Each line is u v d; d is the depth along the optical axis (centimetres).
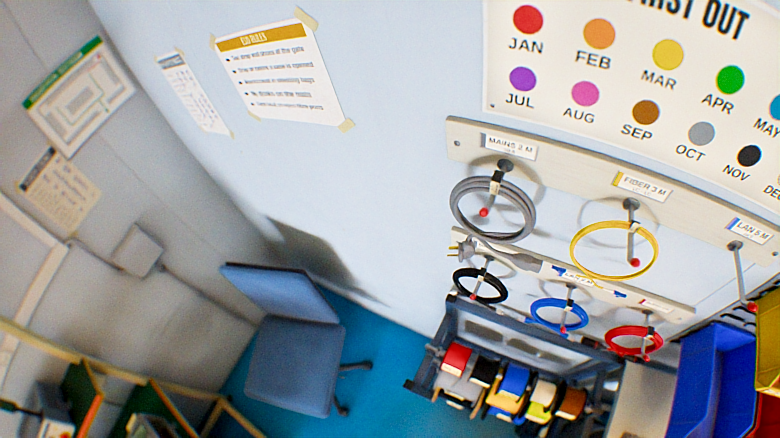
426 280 94.6
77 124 63.5
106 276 87.7
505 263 60.6
